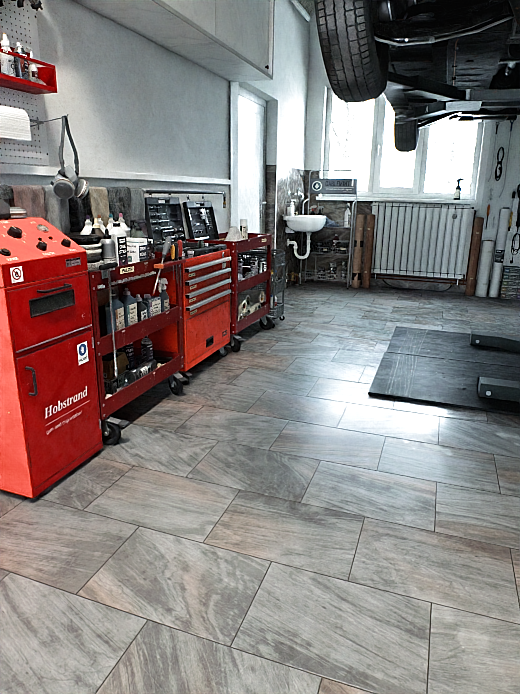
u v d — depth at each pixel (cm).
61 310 189.2
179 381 286.1
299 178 623.3
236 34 330.1
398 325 457.3
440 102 328.6
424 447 236.0
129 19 258.6
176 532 173.8
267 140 534.8
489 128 562.5
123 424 226.8
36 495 187.4
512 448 236.0
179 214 345.2
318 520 181.7
